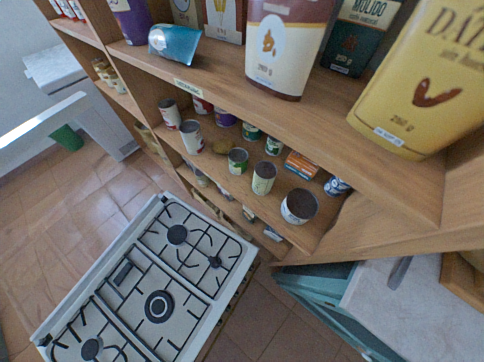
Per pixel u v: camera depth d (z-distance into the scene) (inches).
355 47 8.99
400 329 9.24
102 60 31.62
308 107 8.35
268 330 35.54
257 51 7.53
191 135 19.33
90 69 33.34
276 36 6.43
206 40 13.96
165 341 15.99
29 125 7.99
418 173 6.28
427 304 9.89
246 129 22.38
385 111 6.00
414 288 10.46
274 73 7.69
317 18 5.20
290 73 7.25
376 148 6.96
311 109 8.26
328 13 5.01
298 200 16.95
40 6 22.41
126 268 19.15
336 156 6.63
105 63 29.63
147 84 20.41
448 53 3.89
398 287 10.55
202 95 9.66
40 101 51.24
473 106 4.15
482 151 5.16
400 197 5.67
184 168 36.90
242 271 19.79
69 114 9.68
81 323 16.34
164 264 19.98
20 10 36.37
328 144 6.97
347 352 32.75
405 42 4.52
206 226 22.87
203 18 13.31
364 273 11.14
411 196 5.69
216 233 22.41
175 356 15.19
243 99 8.57
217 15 12.30
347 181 6.81
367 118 6.76
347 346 33.35
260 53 7.47
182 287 18.91
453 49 3.77
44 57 39.85
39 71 34.53
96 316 16.81
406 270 10.69
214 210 41.97
